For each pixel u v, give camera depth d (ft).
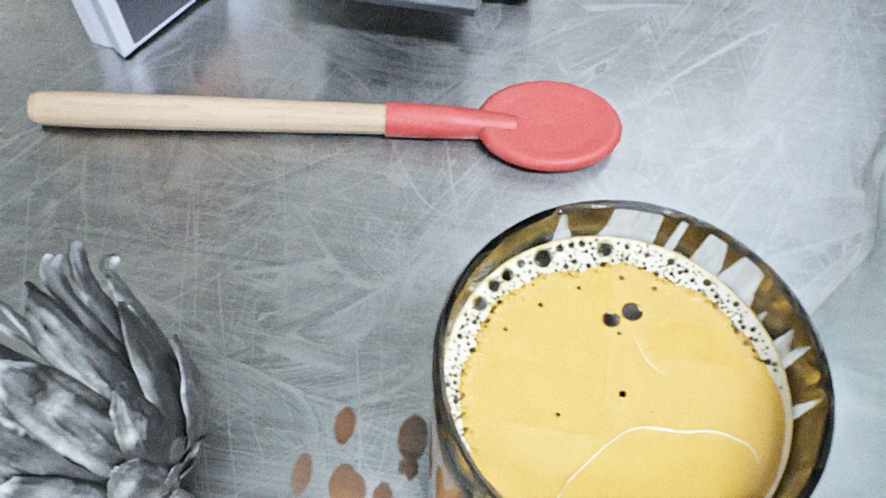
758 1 1.223
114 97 1.090
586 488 0.464
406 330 0.996
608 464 0.469
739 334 0.504
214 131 1.124
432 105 1.087
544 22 1.206
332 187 1.084
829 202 1.072
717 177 1.089
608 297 0.515
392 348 0.986
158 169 1.097
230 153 1.108
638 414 0.482
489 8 1.218
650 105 1.141
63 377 0.686
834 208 1.068
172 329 0.998
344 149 1.110
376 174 1.093
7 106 1.143
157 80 1.162
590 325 0.507
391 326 0.998
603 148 1.068
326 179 1.090
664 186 1.083
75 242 0.756
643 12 1.214
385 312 1.006
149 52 1.184
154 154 1.108
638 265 0.524
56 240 1.051
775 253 1.040
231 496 0.911
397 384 0.966
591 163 1.070
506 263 0.516
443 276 1.027
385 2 1.082
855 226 1.056
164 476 0.759
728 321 0.507
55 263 0.726
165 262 1.037
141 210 1.070
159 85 1.158
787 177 1.089
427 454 0.930
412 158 1.104
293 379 0.969
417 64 1.173
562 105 1.106
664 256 0.521
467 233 1.054
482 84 1.157
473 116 1.082
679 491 0.463
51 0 1.228
